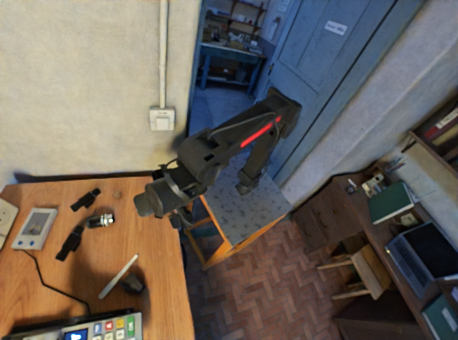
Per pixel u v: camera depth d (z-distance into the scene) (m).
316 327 1.119
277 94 0.353
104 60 0.326
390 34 0.662
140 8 0.273
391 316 0.819
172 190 0.269
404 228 1.021
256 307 1.141
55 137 0.430
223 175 0.745
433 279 0.765
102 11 0.257
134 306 0.358
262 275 1.313
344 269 1.501
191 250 1.311
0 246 0.324
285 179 1.641
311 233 1.427
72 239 0.372
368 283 0.997
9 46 0.241
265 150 0.479
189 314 0.380
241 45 2.569
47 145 0.440
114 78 0.365
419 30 0.581
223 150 0.262
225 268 1.285
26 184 0.450
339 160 1.102
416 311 0.652
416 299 0.693
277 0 2.370
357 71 0.856
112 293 0.361
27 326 0.265
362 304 1.154
